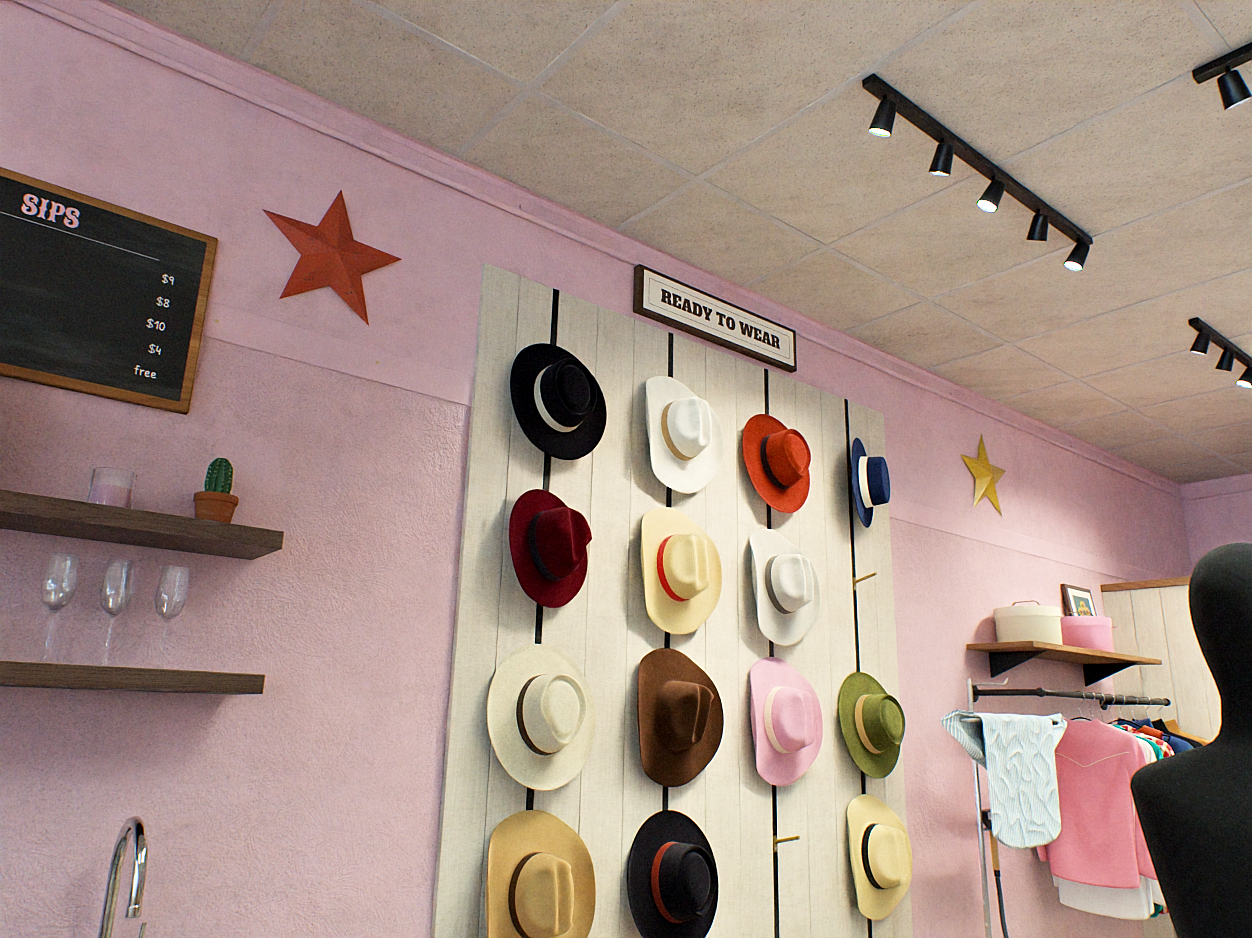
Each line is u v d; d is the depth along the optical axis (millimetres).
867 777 3261
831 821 3093
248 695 1998
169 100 2145
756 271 3261
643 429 2895
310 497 2177
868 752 3214
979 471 4205
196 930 1845
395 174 2509
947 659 3778
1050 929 3870
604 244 2971
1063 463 4849
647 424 2809
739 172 2678
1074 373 4112
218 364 2100
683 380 3059
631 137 2530
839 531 3444
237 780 1950
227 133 2220
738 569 3047
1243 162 2569
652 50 2200
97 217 1975
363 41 2195
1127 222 2886
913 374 4050
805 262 3189
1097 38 2125
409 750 2209
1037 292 3362
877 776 3199
